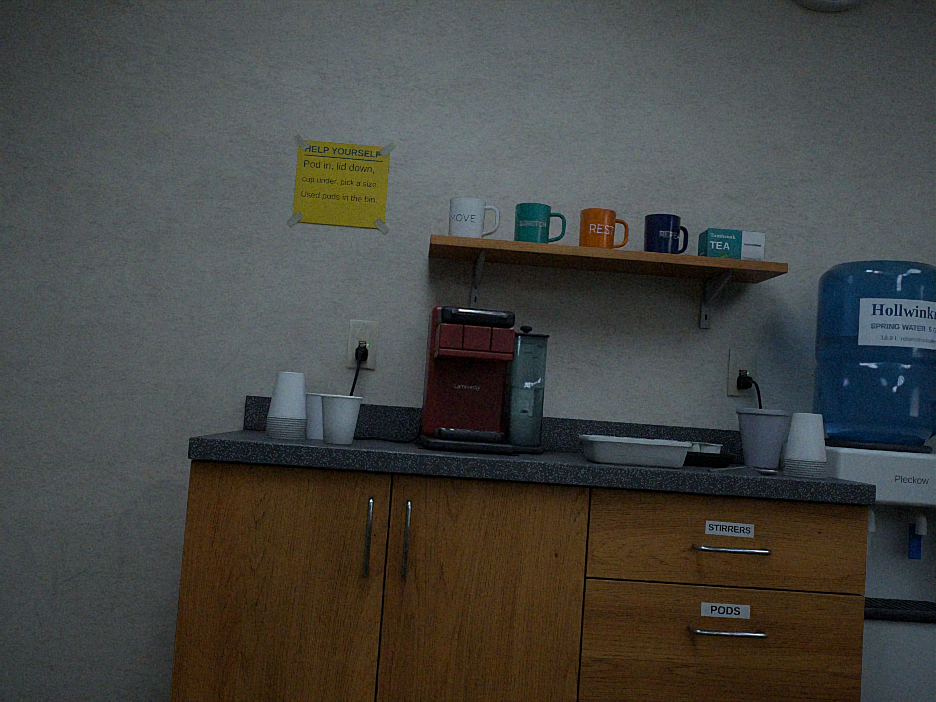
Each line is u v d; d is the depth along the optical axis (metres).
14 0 2.201
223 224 2.195
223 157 2.205
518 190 2.239
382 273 2.209
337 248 2.207
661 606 1.669
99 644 2.121
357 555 1.646
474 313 1.793
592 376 2.221
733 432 2.213
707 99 2.279
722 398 2.235
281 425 1.805
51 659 2.113
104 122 2.195
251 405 2.155
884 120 2.301
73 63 2.200
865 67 2.306
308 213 2.205
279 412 1.809
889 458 1.896
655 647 1.664
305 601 1.636
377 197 2.217
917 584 2.000
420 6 2.254
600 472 1.656
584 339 2.226
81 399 2.153
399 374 2.196
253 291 2.190
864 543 1.697
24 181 2.176
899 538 2.004
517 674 1.648
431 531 1.655
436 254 2.150
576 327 2.226
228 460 1.622
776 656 1.675
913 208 2.291
